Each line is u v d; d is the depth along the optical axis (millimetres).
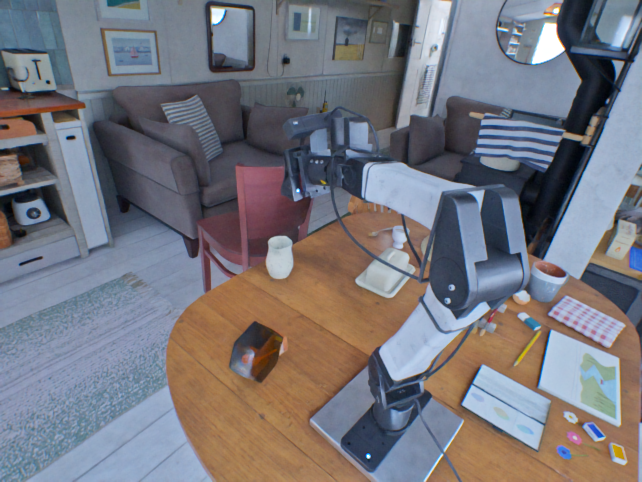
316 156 704
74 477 1202
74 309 1859
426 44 5913
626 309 1486
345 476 579
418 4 5037
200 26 2865
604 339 880
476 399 710
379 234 1274
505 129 1343
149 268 2218
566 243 1316
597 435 662
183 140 2034
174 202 2200
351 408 665
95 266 2188
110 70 2459
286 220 1596
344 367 765
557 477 601
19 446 1261
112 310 1876
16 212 2063
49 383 1484
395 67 5429
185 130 1994
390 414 596
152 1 2523
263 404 677
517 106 3188
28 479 1182
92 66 2390
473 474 596
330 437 614
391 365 554
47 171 2036
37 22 2079
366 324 882
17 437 1286
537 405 713
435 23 5881
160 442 1330
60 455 1249
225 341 799
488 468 606
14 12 1984
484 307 432
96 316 1829
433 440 624
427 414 666
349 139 602
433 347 488
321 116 677
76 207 2108
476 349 840
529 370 798
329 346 812
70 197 2054
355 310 922
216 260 1808
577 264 1318
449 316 421
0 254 1886
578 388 754
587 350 853
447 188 417
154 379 1549
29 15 2040
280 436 627
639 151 1099
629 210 1977
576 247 1300
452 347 839
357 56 4560
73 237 2153
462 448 633
